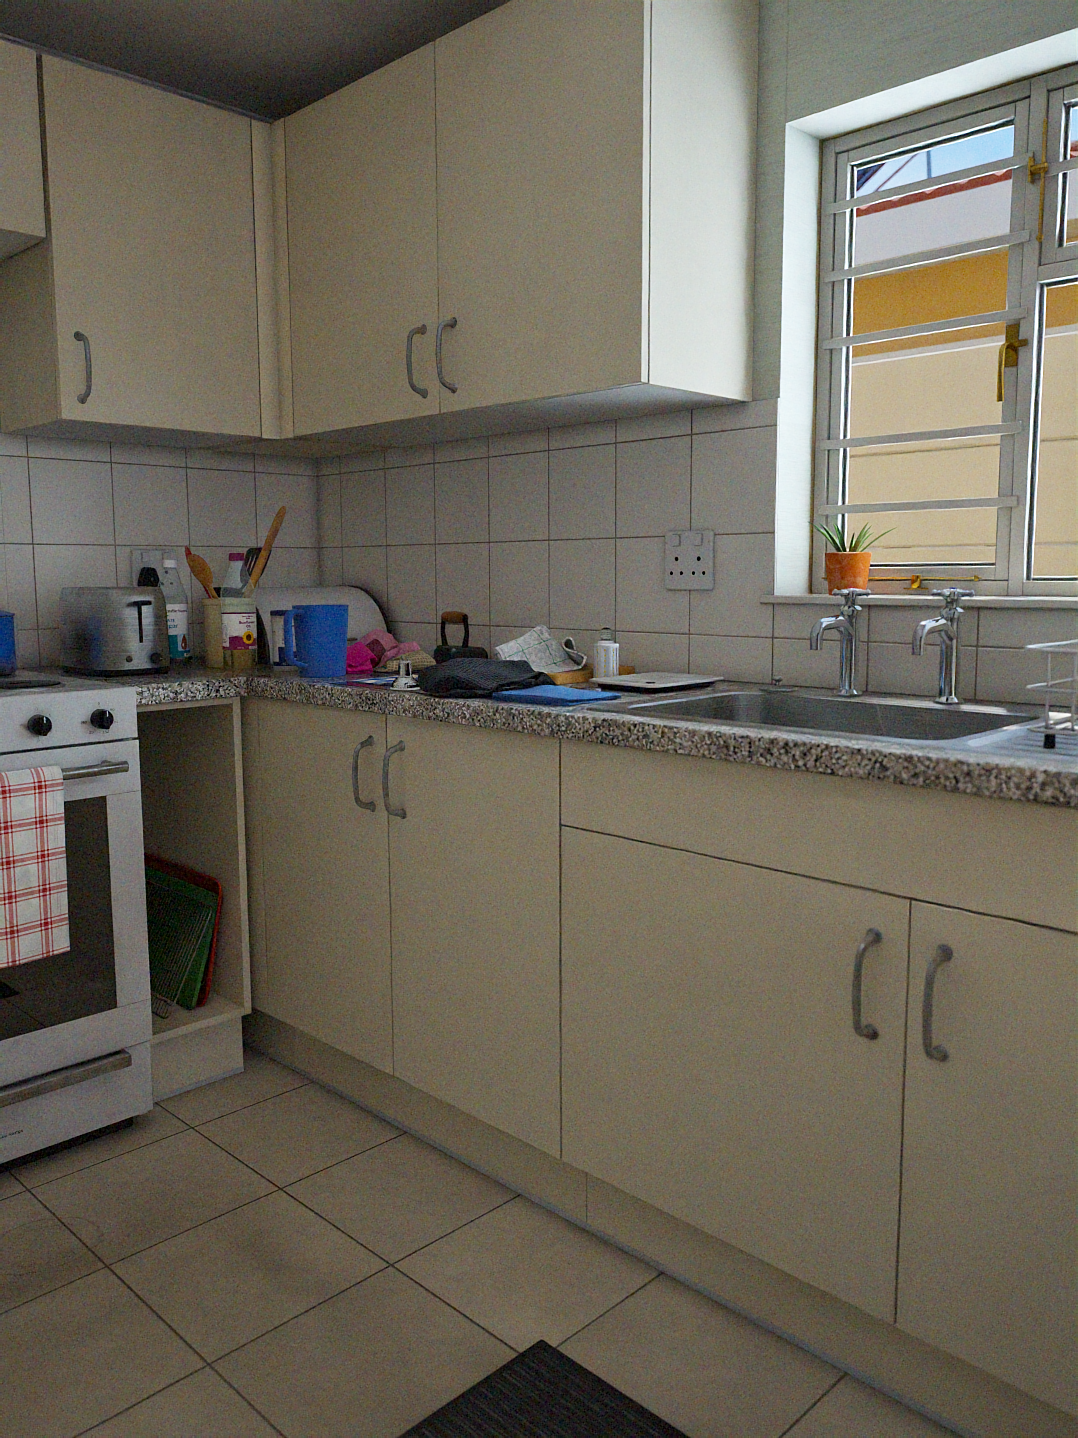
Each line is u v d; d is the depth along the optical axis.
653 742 1.633
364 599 2.989
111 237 2.403
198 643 2.976
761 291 2.136
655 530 2.355
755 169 2.116
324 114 2.494
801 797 1.498
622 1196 1.888
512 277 2.133
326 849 2.302
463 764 1.977
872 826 1.428
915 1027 1.411
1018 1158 1.333
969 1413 1.477
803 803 1.497
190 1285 1.807
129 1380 1.595
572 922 1.821
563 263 2.040
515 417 2.371
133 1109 2.264
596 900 1.779
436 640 2.886
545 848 1.850
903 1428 1.498
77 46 2.530
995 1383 1.448
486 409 2.253
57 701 2.086
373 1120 2.349
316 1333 1.691
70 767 2.107
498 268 2.157
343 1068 2.447
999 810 1.311
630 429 2.378
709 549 2.252
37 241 2.332
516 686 1.955
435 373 2.312
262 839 2.479
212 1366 1.622
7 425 2.563
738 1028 1.605
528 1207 2.024
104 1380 1.595
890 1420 1.512
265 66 2.634
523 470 2.612
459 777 1.987
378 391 2.448
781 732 1.536
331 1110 2.394
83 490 2.729
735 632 2.237
